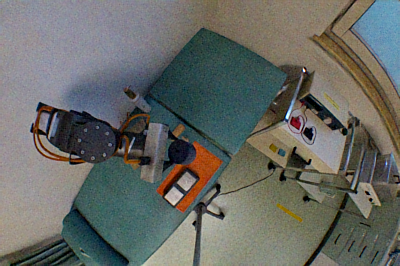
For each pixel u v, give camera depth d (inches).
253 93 21.77
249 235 38.26
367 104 15.75
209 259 35.68
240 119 21.99
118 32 12.36
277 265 33.51
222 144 22.33
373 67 11.37
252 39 27.37
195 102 23.29
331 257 23.16
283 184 42.97
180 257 35.76
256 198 41.92
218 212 40.81
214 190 42.80
